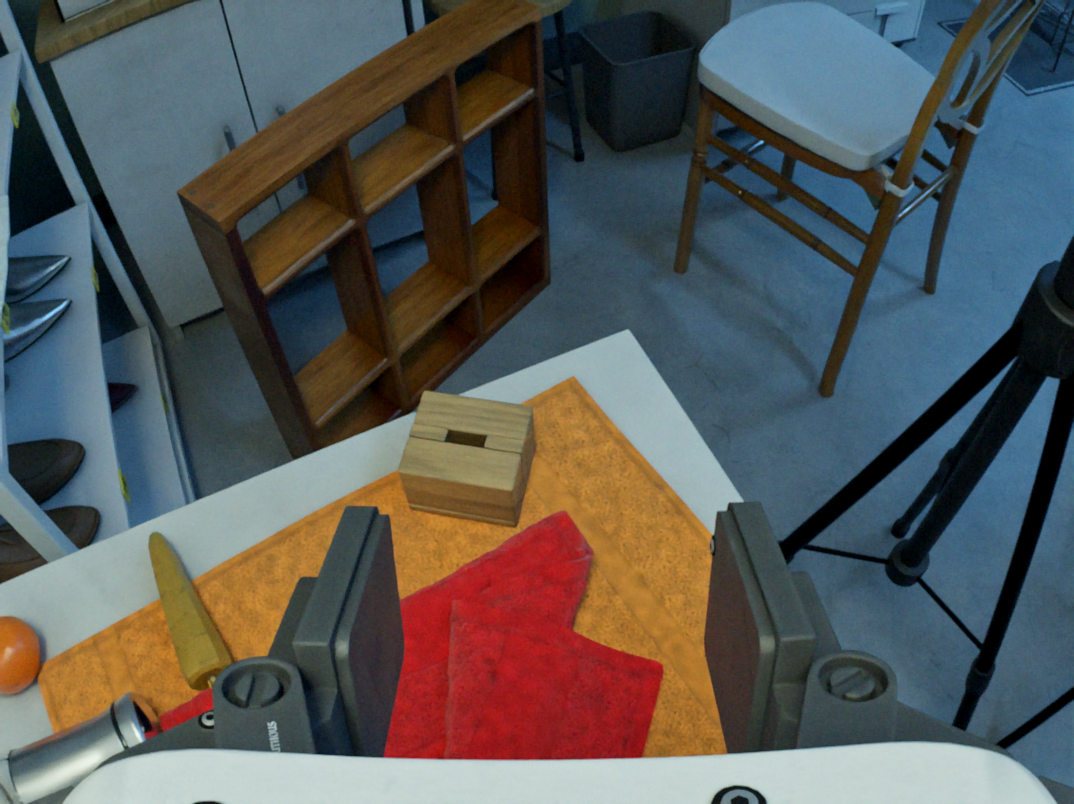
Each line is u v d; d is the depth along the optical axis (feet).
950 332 5.263
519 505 1.783
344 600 0.392
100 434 3.127
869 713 0.324
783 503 4.616
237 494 1.869
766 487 4.673
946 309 5.372
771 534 0.439
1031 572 4.311
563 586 1.630
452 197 4.309
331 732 0.356
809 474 4.710
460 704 1.509
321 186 3.715
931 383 5.039
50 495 2.953
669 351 5.200
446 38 3.744
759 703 0.379
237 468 4.808
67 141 5.309
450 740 1.482
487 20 3.827
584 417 1.947
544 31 6.541
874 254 4.225
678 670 1.621
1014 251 5.692
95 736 1.375
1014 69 7.113
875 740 0.309
